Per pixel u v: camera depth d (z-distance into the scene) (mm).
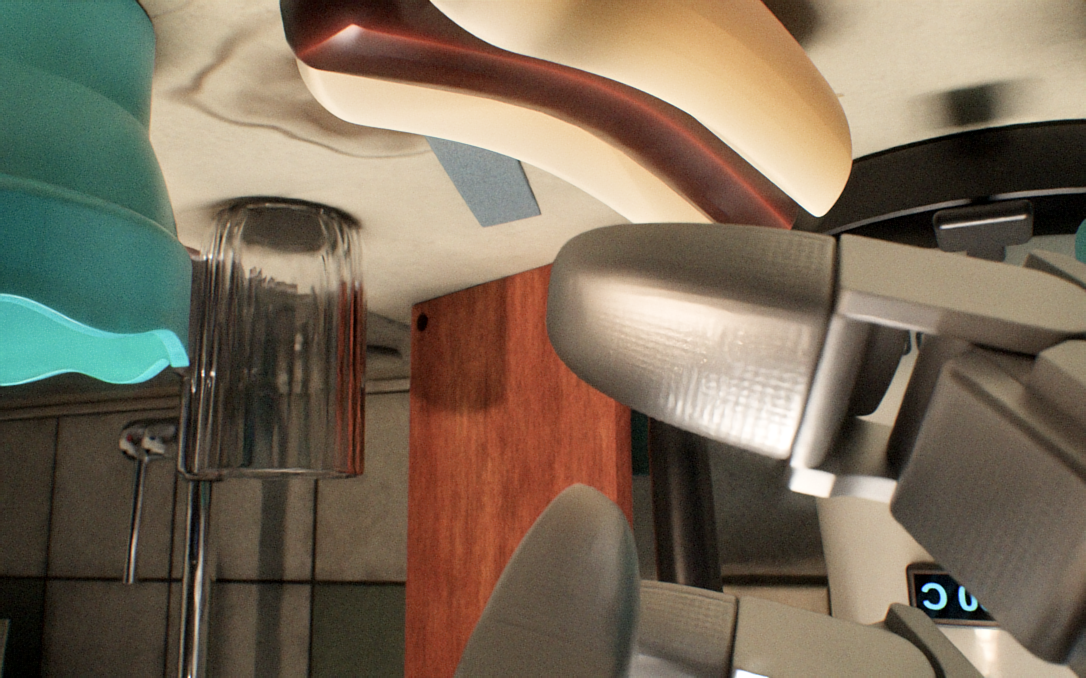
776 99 204
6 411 953
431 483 502
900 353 114
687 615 137
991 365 95
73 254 190
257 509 825
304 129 301
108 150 205
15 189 183
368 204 371
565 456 432
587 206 375
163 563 856
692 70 185
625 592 104
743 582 657
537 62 178
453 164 316
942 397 95
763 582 652
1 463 955
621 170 234
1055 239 305
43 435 938
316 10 147
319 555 794
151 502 871
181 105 284
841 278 100
